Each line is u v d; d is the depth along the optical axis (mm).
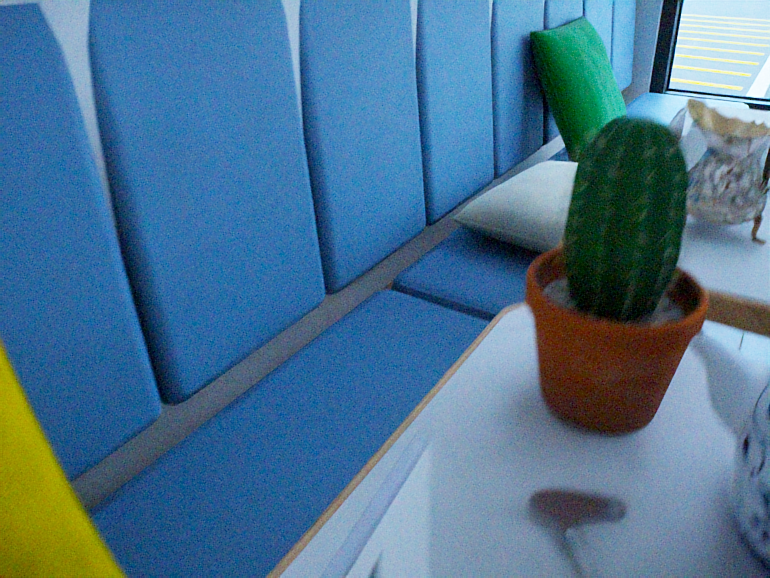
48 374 592
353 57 915
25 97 541
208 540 592
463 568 260
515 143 1466
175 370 721
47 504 459
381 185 1021
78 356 616
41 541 445
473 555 265
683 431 331
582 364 306
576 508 283
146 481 657
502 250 1137
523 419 340
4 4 518
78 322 611
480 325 918
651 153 279
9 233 546
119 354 654
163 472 668
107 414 652
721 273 485
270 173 804
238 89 741
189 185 700
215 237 742
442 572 258
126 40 613
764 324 447
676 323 288
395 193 1060
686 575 256
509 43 1362
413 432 331
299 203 859
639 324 311
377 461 315
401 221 1088
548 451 319
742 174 515
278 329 859
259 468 672
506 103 1392
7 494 436
